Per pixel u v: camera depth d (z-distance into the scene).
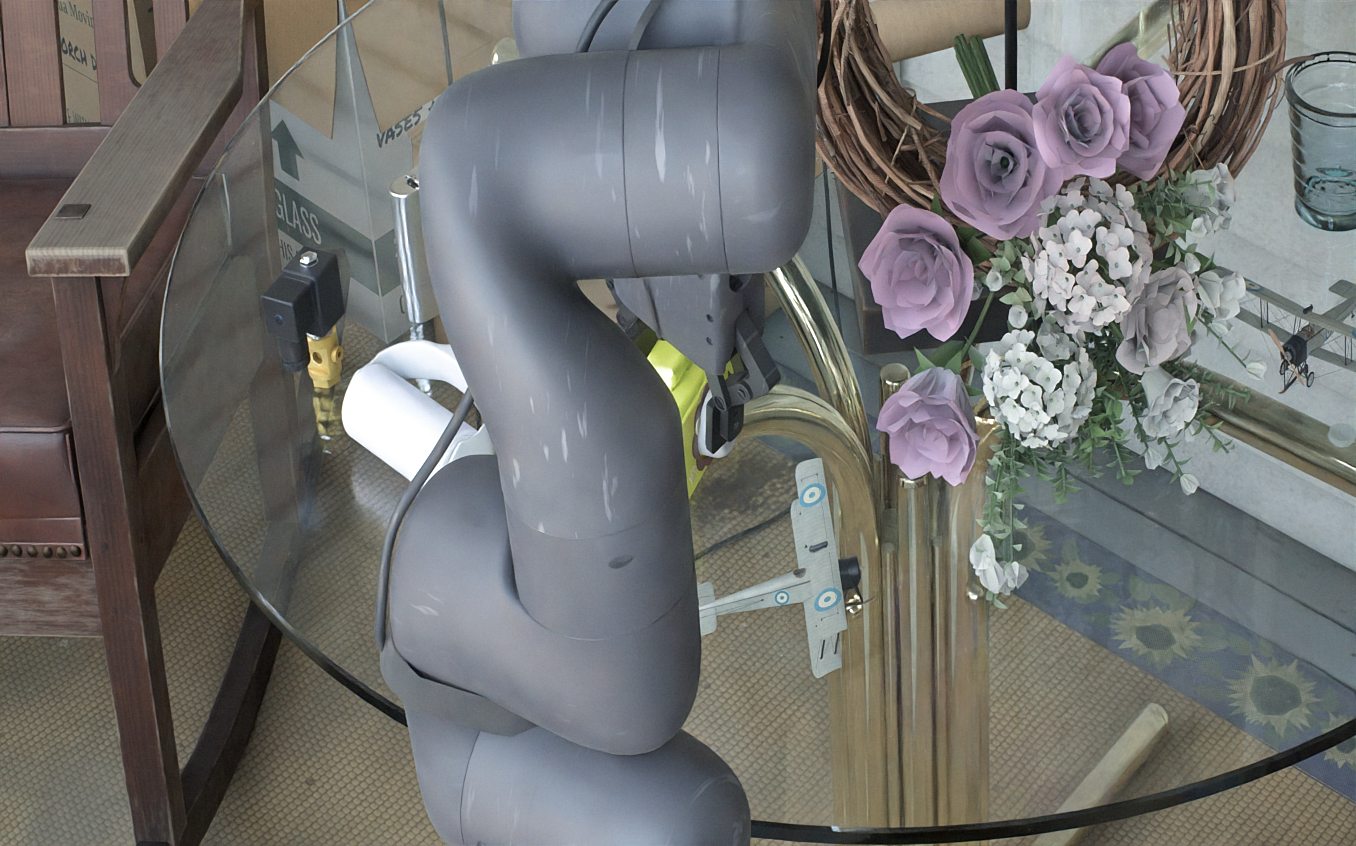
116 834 2.660
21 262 2.590
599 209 1.126
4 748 2.763
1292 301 1.807
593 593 1.166
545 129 1.124
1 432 2.332
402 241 1.897
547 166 1.123
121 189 2.293
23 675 2.846
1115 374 1.769
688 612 1.204
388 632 1.270
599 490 1.137
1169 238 1.684
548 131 1.124
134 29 3.355
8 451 2.334
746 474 1.776
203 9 2.658
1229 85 1.769
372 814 2.658
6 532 2.368
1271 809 2.576
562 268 1.145
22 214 2.684
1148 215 1.708
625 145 1.121
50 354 2.422
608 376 1.132
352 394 1.801
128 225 2.229
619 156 1.121
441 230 1.120
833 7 1.810
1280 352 1.789
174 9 2.752
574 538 1.150
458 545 1.226
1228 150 1.784
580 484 1.135
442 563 1.228
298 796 2.684
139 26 3.349
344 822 2.652
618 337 1.154
